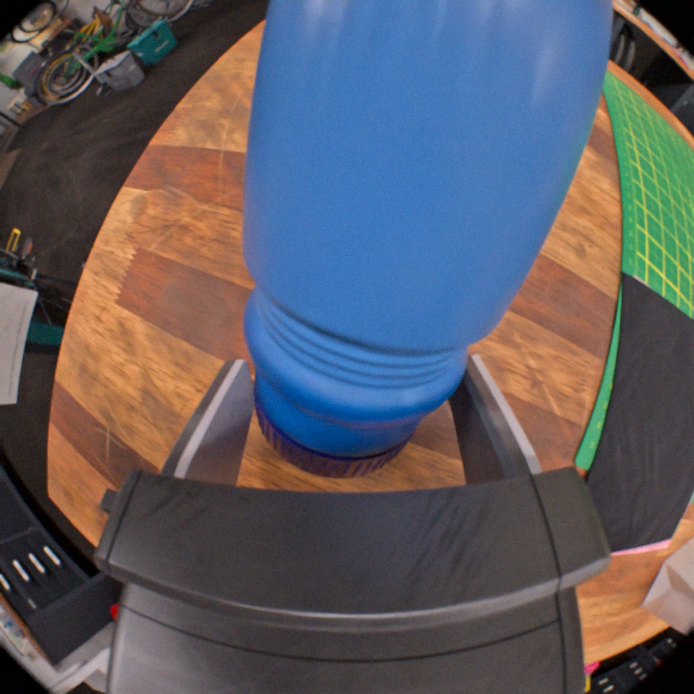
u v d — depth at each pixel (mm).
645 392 133
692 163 129
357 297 51
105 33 1186
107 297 179
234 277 169
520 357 151
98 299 180
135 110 1231
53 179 1292
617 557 127
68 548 1090
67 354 182
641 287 138
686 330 129
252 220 56
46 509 1123
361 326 55
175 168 181
